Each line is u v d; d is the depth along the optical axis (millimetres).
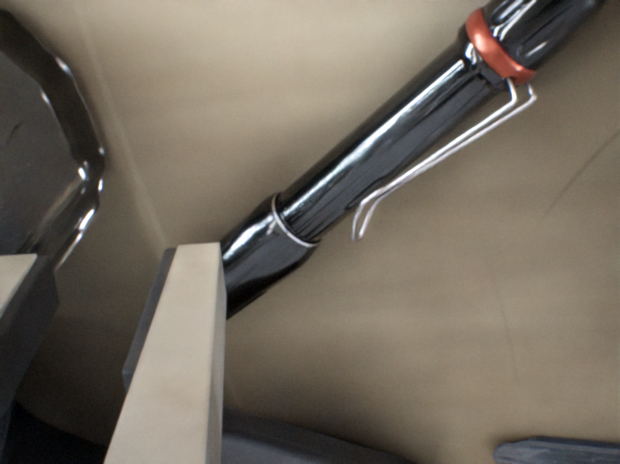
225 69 227
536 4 188
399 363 262
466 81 199
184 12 221
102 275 268
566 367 251
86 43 231
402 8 210
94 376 289
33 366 292
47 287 142
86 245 263
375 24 213
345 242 245
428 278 246
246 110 231
